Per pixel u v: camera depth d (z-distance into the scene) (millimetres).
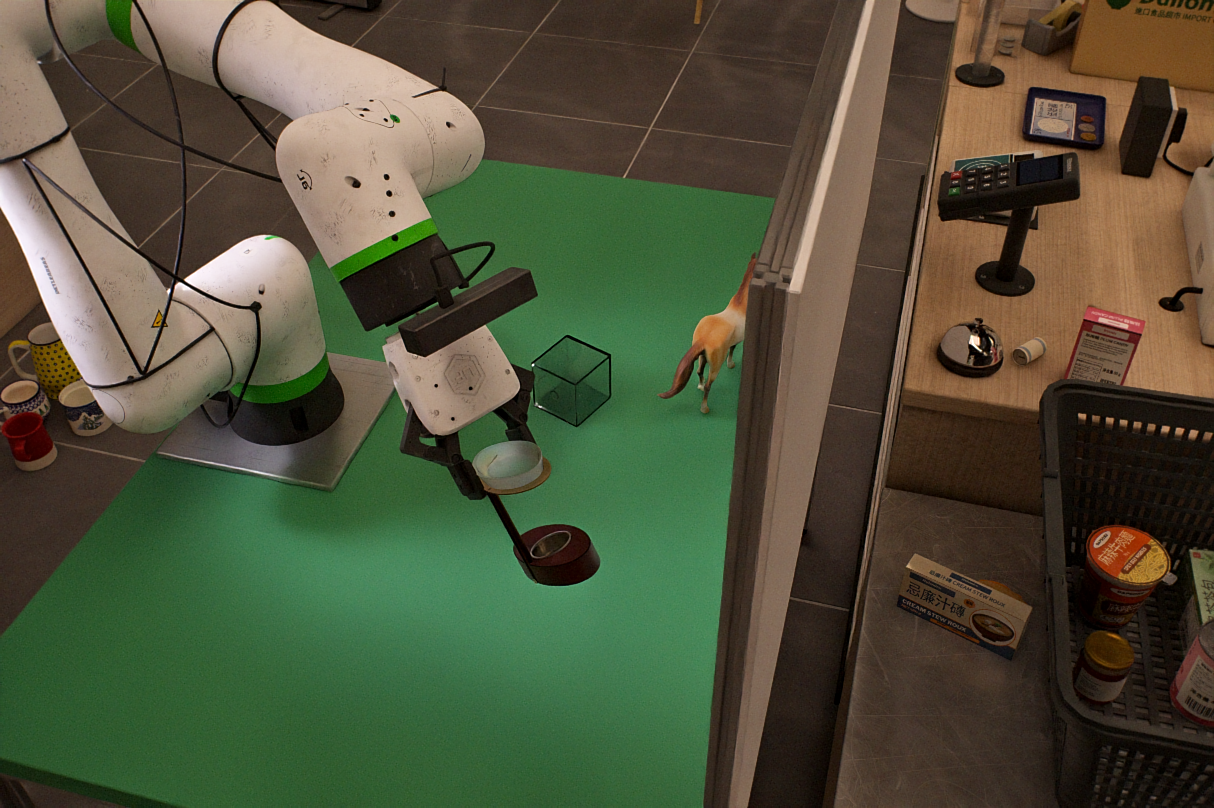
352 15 4558
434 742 1212
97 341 1262
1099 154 1971
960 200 1590
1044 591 1488
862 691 1376
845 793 1276
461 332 979
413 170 1066
